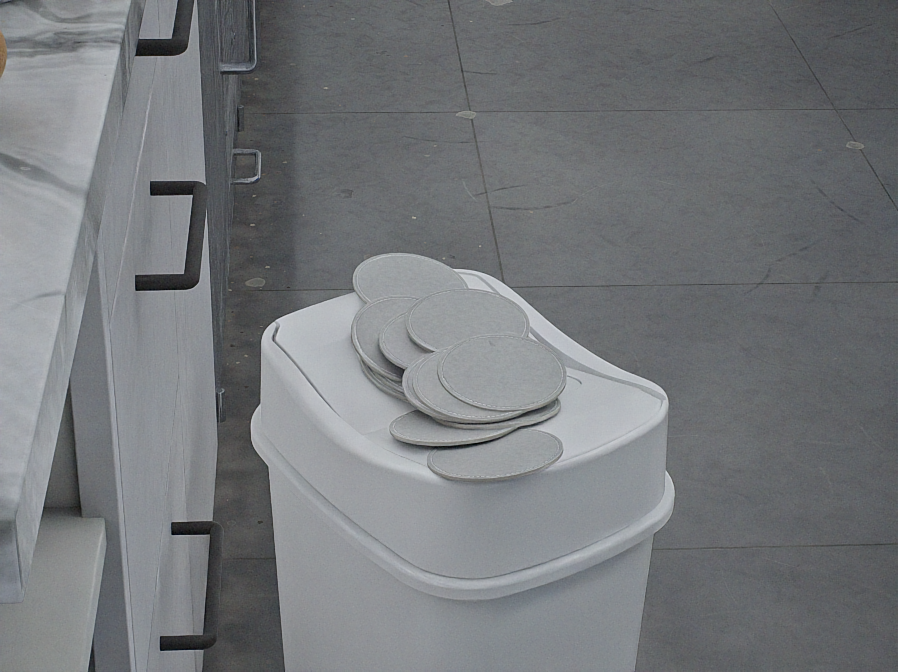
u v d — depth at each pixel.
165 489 1.301
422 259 1.644
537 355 1.493
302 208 2.765
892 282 2.603
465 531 1.382
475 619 1.426
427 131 3.016
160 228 1.292
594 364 1.551
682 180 2.876
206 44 1.888
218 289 2.047
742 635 1.930
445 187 2.837
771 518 2.110
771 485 2.167
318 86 3.168
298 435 1.501
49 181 0.702
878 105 3.146
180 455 1.447
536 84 3.195
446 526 1.382
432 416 1.467
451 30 3.408
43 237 0.663
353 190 2.822
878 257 2.667
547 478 1.385
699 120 3.076
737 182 2.874
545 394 1.451
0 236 0.663
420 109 3.092
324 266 2.610
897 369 2.399
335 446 1.452
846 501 2.142
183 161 1.530
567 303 2.532
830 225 2.752
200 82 1.777
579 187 2.847
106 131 0.762
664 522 1.487
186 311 1.538
